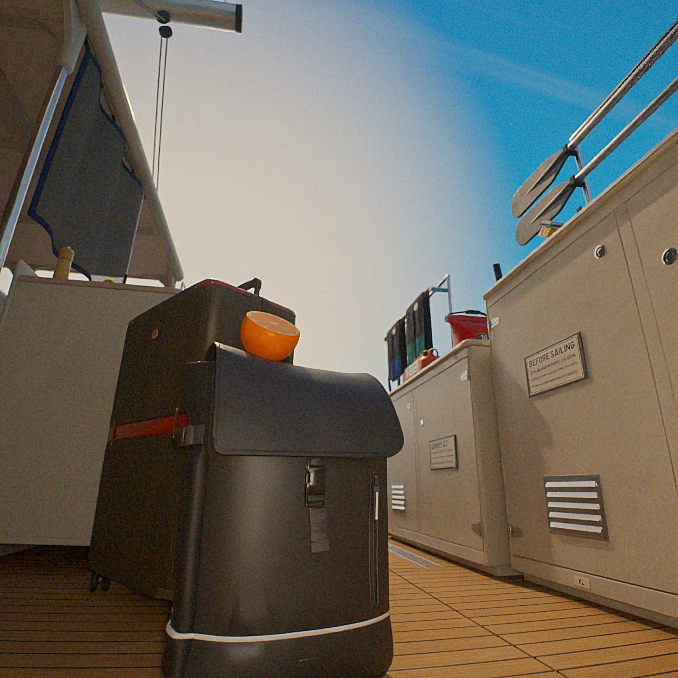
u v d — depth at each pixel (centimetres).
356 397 63.3
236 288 97.3
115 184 228.0
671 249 77.0
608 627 75.9
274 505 52.3
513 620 82.0
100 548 95.8
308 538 52.7
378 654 53.3
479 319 175.1
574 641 69.5
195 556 50.3
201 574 49.3
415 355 300.2
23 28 165.5
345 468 57.9
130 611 84.2
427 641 71.1
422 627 78.5
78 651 62.4
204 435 55.0
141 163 245.5
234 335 93.8
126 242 240.5
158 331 103.0
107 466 104.3
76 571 119.1
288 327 72.3
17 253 343.9
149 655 62.6
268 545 50.7
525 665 60.5
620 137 142.4
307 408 58.2
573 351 101.3
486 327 167.4
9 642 63.8
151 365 101.3
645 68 133.1
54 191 157.5
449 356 158.8
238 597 48.2
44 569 119.3
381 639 54.4
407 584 114.3
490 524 126.6
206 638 46.8
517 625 78.9
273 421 54.9
